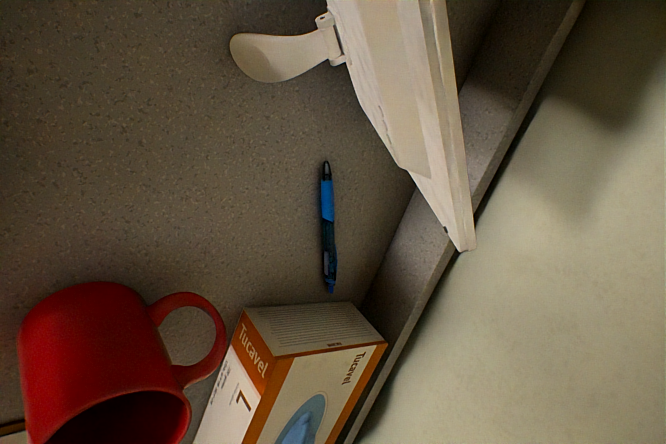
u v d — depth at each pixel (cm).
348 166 37.4
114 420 30.5
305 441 41.1
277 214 36.0
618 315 32.9
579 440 34.8
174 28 24.9
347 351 40.0
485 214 41.3
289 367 36.4
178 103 27.2
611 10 33.7
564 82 36.1
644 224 31.8
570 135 35.7
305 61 25.4
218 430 41.5
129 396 31.8
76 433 28.8
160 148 28.0
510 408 39.1
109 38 23.5
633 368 32.1
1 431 32.2
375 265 46.7
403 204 44.0
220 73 27.6
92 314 27.6
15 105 22.8
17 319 28.8
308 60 25.4
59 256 28.1
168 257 32.5
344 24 22.8
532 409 37.6
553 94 36.8
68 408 22.9
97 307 28.2
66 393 23.5
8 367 30.2
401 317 44.6
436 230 41.6
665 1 31.1
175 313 35.6
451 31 35.9
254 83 29.2
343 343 40.4
